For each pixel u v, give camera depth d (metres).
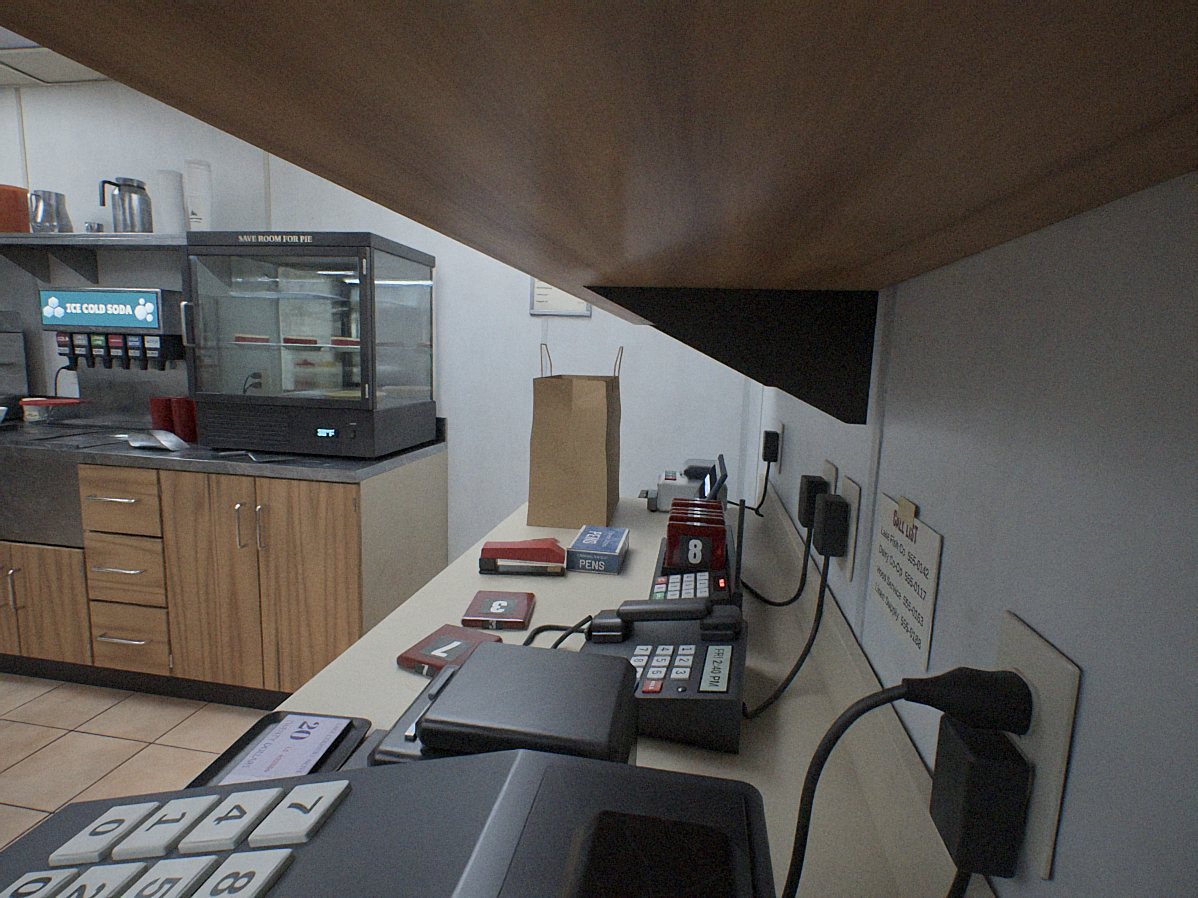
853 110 0.185
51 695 2.185
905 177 0.250
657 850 0.096
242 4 0.139
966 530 0.420
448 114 0.199
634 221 0.350
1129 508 0.264
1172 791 0.232
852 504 0.702
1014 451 0.362
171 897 0.229
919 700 0.330
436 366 2.522
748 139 0.213
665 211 0.323
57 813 0.322
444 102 0.190
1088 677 0.284
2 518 2.160
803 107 0.184
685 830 0.100
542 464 1.329
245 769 0.535
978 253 0.426
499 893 0.202
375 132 0.219
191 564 2.025
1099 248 0.294
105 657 2.136
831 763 0.587
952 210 0.300
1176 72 0.155
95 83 2.605
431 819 0.245
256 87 0.184
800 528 1.065
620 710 0.452
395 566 2.160
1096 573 0.283
